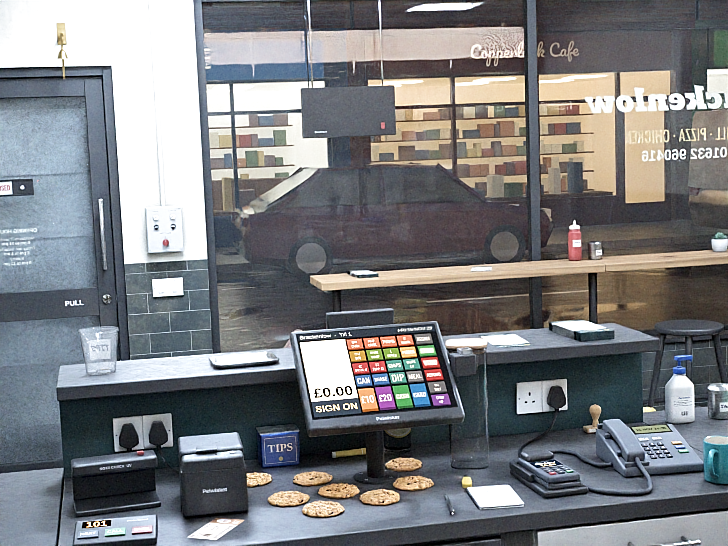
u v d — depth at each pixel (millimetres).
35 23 5552
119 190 5736
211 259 5937
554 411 3259
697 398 6270
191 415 3040
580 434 3214
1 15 5516
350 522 2558
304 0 5848
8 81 5591
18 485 2941
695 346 6472
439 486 2791
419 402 2755
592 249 6125
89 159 5709
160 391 2906
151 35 5646
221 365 2986
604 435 2934
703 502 2667
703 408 3454
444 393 2782
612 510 2620
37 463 5806
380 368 2808
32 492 2876
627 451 2812
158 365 3075
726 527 2686
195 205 5802
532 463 2787
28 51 5559
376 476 2859
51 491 2878
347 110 5948
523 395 3223
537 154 6254
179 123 5744
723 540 2688
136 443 2982
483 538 2673
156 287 5792
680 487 2717
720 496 2674
